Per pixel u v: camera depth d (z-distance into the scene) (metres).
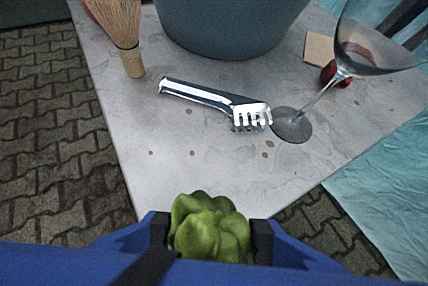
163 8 0.271
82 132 1.083
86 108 1.173
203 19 0.242
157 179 0.194
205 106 0.253
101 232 0.832
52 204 0.871
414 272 0.758
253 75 0.297
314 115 0.264
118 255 0.050
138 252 0.078
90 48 0.292
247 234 0.078
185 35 0.283
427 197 0.633
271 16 0.235
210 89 0.236
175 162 0.206
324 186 1.014
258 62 0.316
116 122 0.225
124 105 0.240
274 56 0.329
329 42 0.367
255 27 0.247
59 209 0.865
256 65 0.311
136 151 0.208
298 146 0.233
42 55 1.384
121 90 0.253
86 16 0.337
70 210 0.866
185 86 0.237
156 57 0.296
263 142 0.231
